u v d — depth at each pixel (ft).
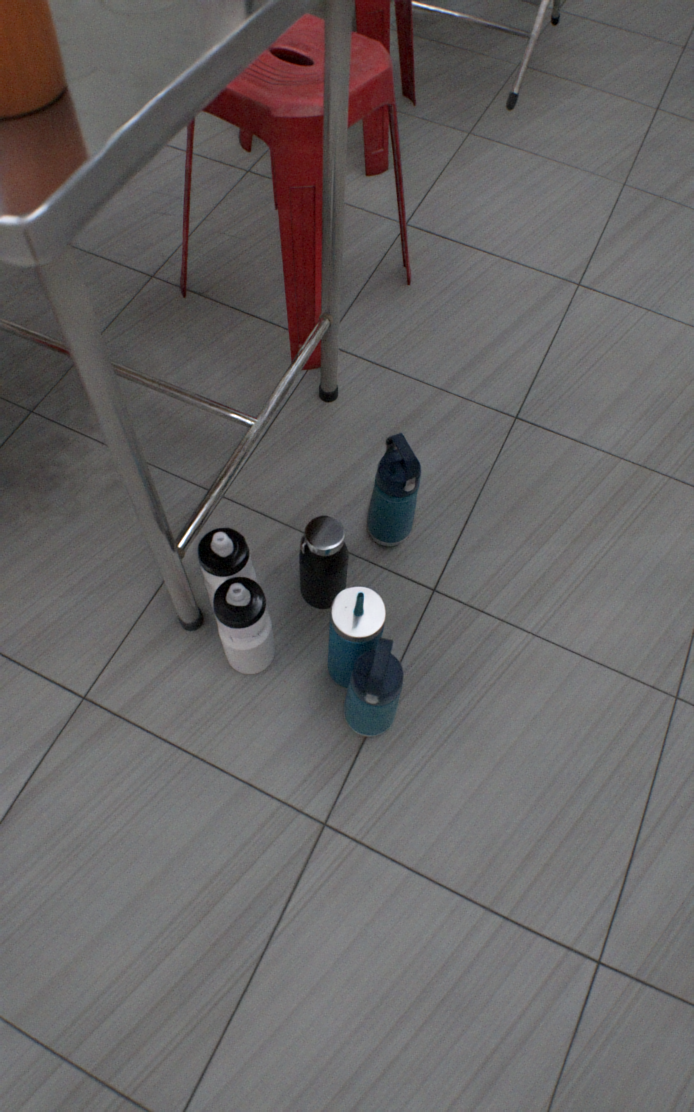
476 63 6.351
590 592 3.850
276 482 4.125
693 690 3.604
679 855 3.225
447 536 3.988
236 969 2.965
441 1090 2.767
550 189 5.475
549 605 3.806
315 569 3.393
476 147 5.702
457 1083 2.780
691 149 5.846
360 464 4.204
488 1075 2.796
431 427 4.349
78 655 3.596
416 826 3.258
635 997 2.941
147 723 3.444
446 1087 2.773
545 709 3.535
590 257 5.119
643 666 3.660
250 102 3.425
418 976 2.972
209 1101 2.724
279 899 3.100
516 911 3.102
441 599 3.802
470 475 4.189
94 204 1.633
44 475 4.098
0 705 3.464
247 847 3.196
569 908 3.112
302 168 3.588
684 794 3.358
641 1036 2.868
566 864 3.199
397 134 3.930
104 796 3.280
